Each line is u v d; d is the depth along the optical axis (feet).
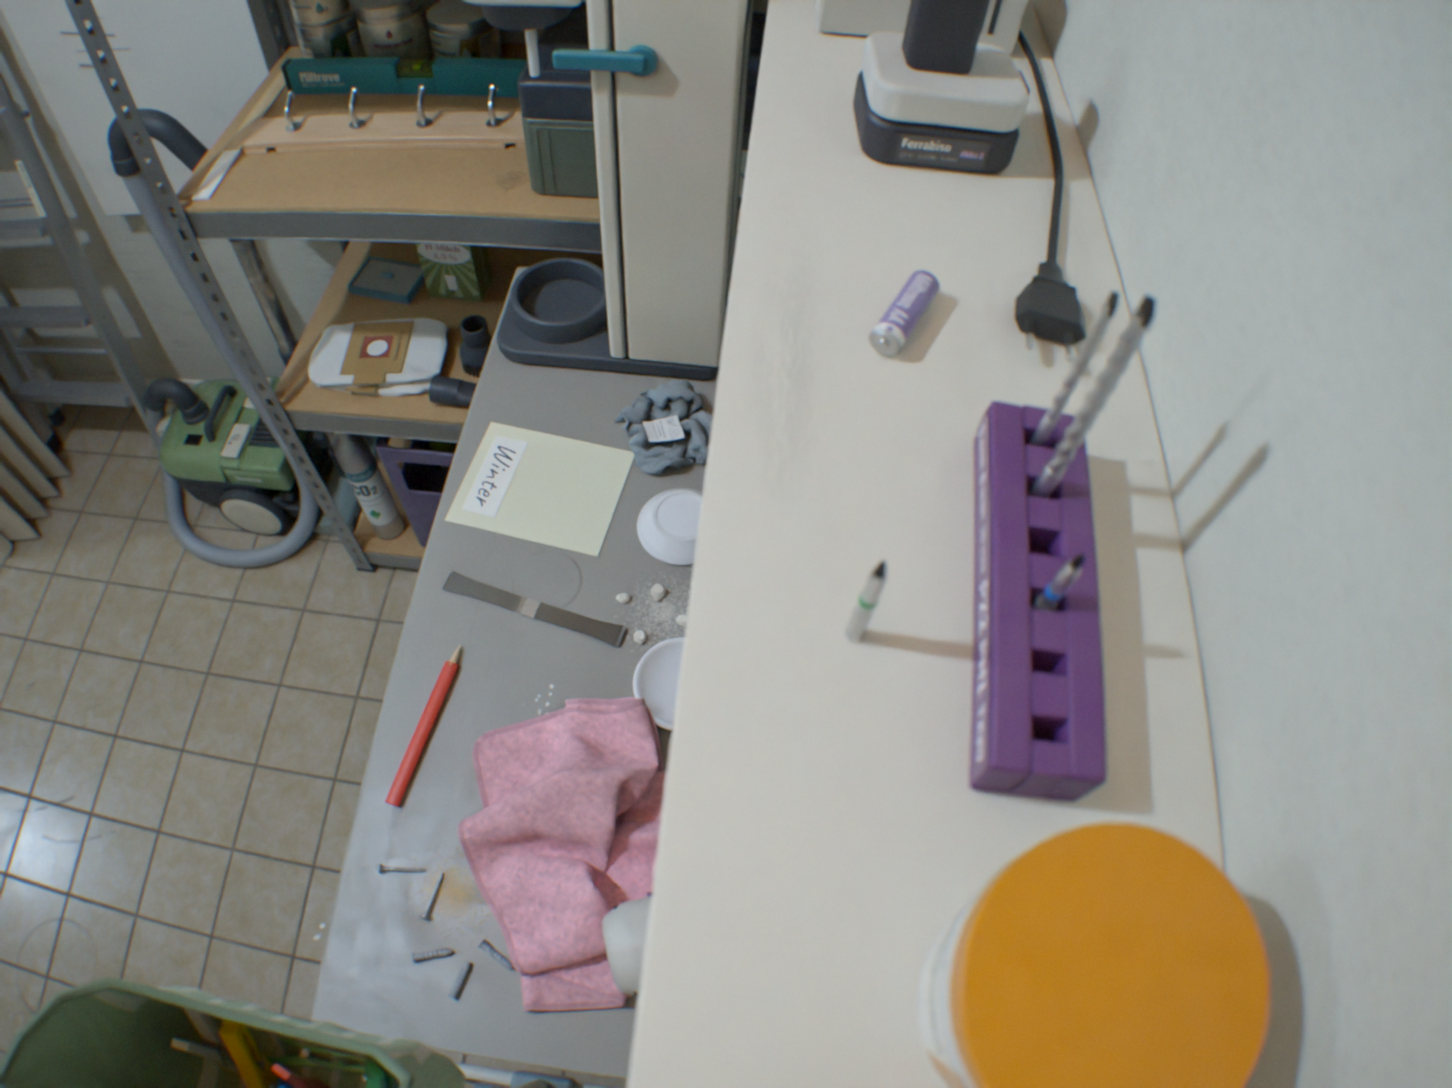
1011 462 1.074
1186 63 1.141
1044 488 1.043
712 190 2.286
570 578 2.589
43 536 5.749
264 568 5.711
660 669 2.427
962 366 1.269
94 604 5.501
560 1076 3.978
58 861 4.609
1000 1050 0.632
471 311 4.627
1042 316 1.266
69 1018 1.022
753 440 1.183
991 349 1.290
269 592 5.623
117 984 1.061
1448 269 0.625
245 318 5.644
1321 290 0.831
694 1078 0.798
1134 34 1.330
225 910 4.585
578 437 2.844
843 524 1.123
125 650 5.349
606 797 2.114
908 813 0.942
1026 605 0.975
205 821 4.836
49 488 5.784
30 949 4.314
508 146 3.315
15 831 4.666
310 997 4.389
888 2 1.667
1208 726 1.003
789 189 1.458
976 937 0.678
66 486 5.977
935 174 1.505
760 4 3.567
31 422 5.773
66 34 3.472
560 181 3.085
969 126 1.425
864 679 1.019
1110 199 1.456
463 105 3.468
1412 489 0.678
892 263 1.374
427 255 4.402
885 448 1.186
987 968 0.666
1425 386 0.662
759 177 1.471
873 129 1.454
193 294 4.313
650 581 2.595
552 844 2.158
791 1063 0.809
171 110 3.934
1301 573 0.851
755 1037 0.821
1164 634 1.063
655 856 2.178
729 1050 0.813
